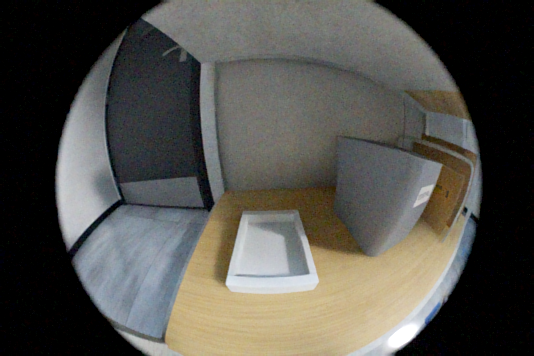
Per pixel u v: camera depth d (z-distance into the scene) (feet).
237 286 0.615
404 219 0.566
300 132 1.932
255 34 0.542
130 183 2.118
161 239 1.595
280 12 0.281
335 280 0.701
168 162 2.015
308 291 0.661
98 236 0.966
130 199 2.312
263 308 0.565
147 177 2.100
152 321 0.374
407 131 1.823
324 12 0.212
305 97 1.694
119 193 2.177
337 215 1.388
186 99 1.586
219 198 2.019
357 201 1.004
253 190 2.125
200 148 1.928
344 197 1.222
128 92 1.189
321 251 0.986
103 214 1.511
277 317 0.500
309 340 0.317
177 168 2.078
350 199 1.115
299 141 1.992
